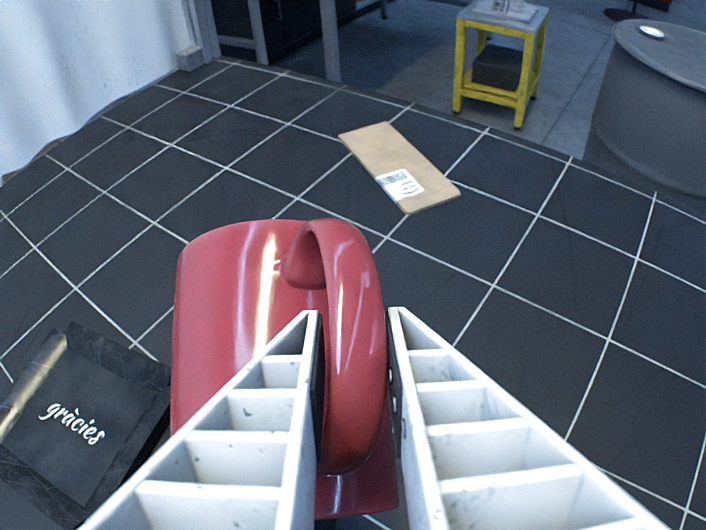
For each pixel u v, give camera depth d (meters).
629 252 0.489
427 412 0.096
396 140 0.640
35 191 0.640
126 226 0.564
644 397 0.373
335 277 0.120
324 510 0.131
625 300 0.446
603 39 2.815
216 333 0.153
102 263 0.524
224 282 0.159
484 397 0.095
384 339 0.118
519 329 0.434
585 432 0.360
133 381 0.409
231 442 0.081
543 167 0.595
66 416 0.385
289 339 0.122
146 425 0.369
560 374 0.399
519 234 0.516
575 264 0.482
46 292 0.498
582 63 2.520
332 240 0.128
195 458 0.083
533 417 0.083
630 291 0.453
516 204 0.549
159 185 0.616
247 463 0.083
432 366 0.109
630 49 0.949
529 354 0.415
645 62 0.914
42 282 0.509
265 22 2.359
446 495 0.068
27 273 0.521
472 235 0.519
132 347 0.443
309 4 2.561
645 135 1.006
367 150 0.628
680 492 0.311
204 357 0.151
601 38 2.826
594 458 0.343
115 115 0.771
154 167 0.646
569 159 0.606
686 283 0.454
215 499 0.068
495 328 0.437
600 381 0.390
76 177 0.651
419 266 0.493
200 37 0.839
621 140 1.080
